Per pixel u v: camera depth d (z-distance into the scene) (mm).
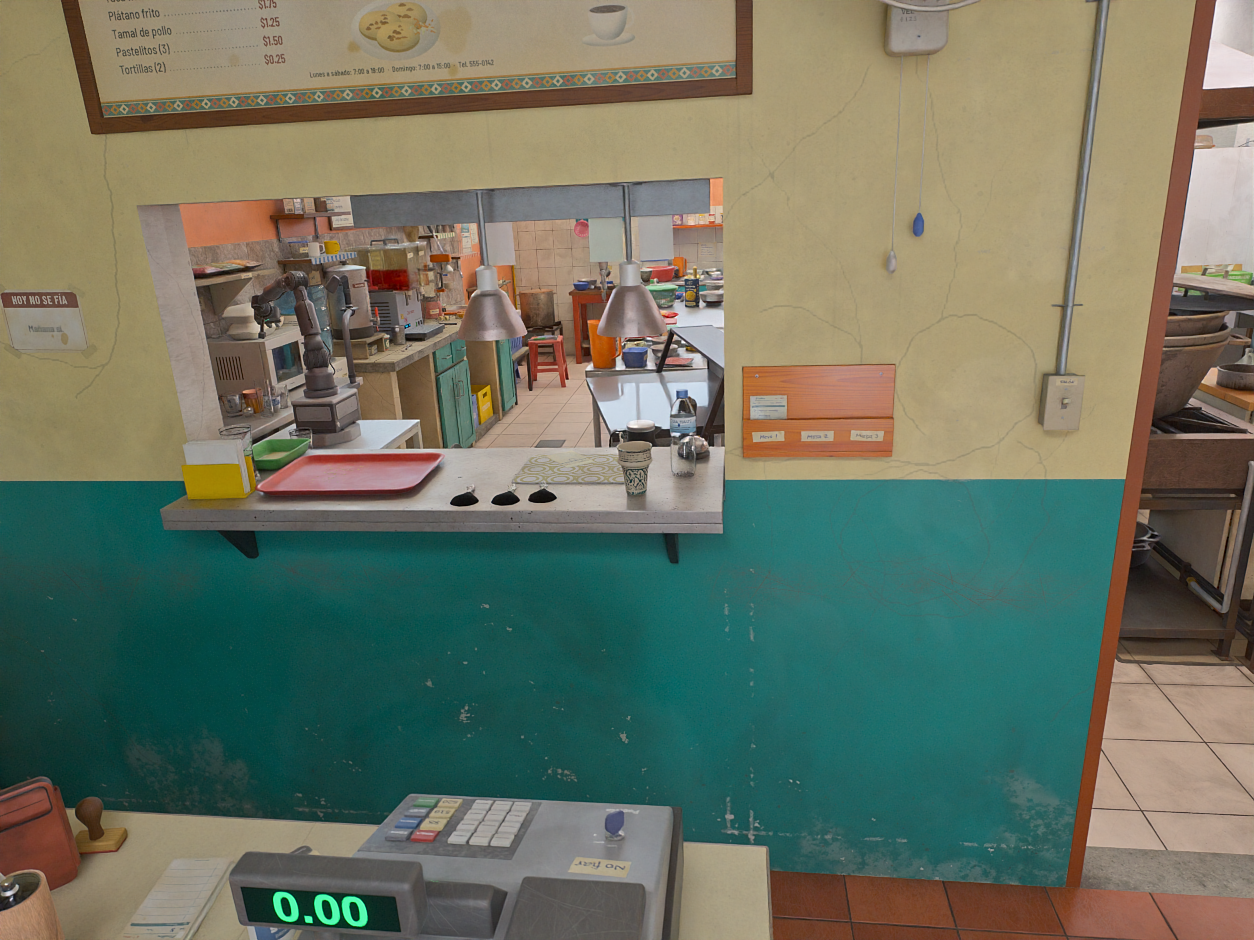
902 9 1507
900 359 1755
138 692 2281
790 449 1820
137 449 2045
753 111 1641
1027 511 1823
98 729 2339
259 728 2268
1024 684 1952
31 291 1948
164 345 1950
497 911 754
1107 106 1564
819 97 1619
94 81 1770
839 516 1879
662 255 1906
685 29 1606
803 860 2185
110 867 1081
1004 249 1663
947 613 1920
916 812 2098
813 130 1638
